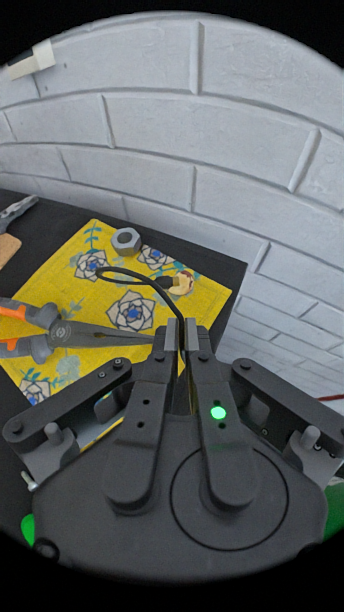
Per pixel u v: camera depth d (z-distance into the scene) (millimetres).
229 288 235
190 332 120
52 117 233
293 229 235
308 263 263
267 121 153
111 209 361
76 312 223
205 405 67
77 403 74
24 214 306
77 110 214
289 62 100
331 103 111
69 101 204
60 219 293
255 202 232
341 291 269
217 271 242
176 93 163
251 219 254
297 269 282
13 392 185
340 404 649
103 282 239
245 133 172
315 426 59
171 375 93
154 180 270
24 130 268
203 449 56
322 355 436
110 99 190
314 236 227
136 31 114
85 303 227
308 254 252
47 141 276
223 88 144
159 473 52
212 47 114
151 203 309
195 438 62
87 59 149
